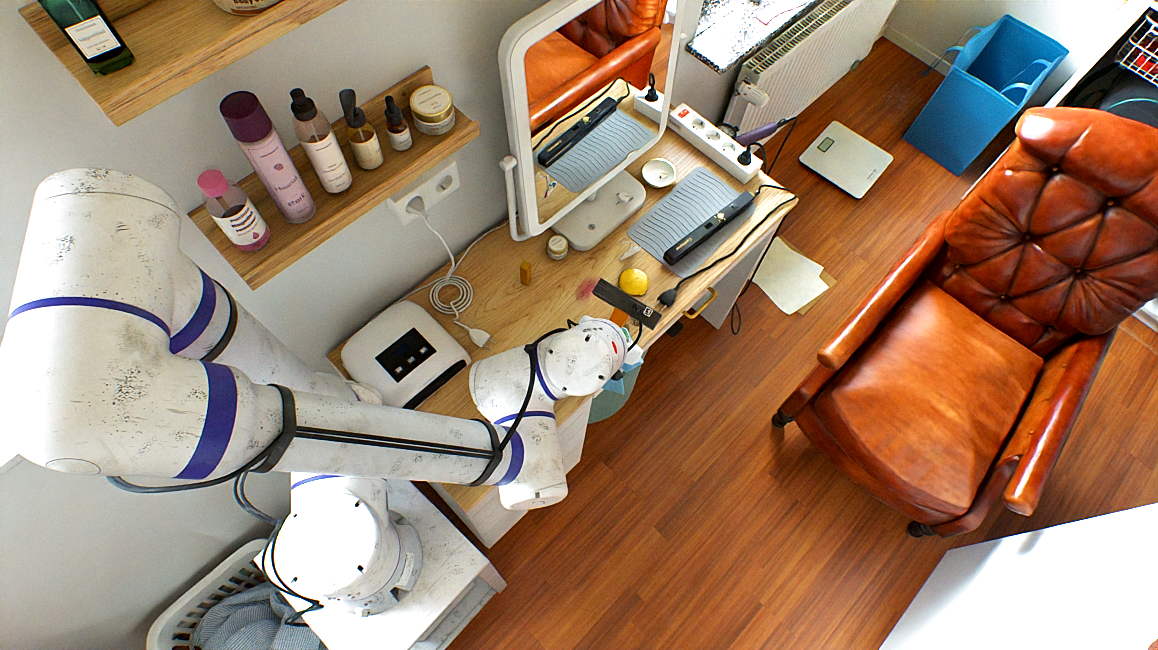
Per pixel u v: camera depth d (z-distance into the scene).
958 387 1.739
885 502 1.858
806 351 2.286
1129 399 2.267
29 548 1.113
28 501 1.036
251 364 0.761
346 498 1.027
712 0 1.725
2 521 1.022
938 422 1.694
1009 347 1.845
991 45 2.661
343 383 1.049
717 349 2.272
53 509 1.093
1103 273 1.666
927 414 1.701
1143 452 2.182
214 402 0.574
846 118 2.785
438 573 1.249
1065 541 1.488
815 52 2.144
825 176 2.607
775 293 2.378
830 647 1.871
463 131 1.020
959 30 2.770
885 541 2.011
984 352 1.805
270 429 0.624
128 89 0.599
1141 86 2.013
